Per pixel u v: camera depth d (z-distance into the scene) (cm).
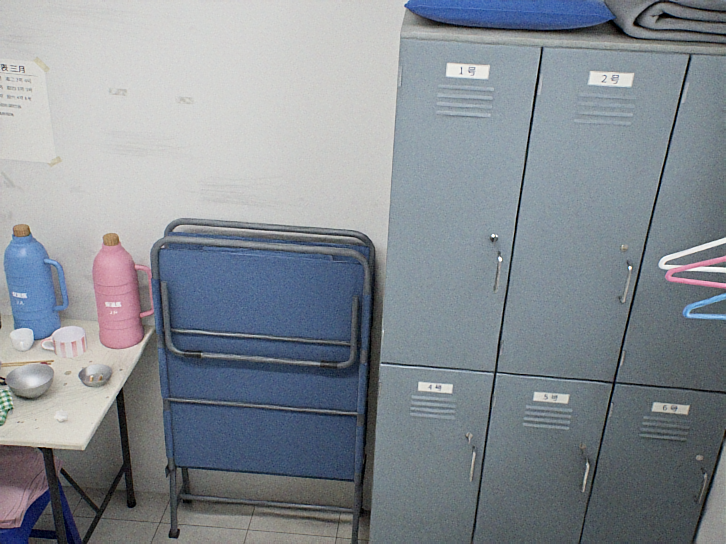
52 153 241.1
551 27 182.7
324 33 219.0
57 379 237.2
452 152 189.5
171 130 235.1
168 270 237.2
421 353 216.3
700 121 182.1
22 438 214.7
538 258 200.6
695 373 212.6
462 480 235.5
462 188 193.5
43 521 287.6
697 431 221.0
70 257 257.4
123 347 251.3
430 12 181.2
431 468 234.3
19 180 246.3
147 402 282.2
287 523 290.4
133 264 244.5
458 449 230.3
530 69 179.4
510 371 216.8
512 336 211.7
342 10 215.9
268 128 232.6
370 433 281.3
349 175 237.4
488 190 193.3
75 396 230.6
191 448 268.0
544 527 241.2
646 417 220.0
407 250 202.3
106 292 242.2
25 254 242.1
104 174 243.2
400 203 196.5
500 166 190.3
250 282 237.0
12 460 241.0
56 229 253.1
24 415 222.7
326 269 233.1
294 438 262.9
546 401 220.3
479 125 186.1
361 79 224.0
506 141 187.3
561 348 212.2
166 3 218.6
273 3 216.4
